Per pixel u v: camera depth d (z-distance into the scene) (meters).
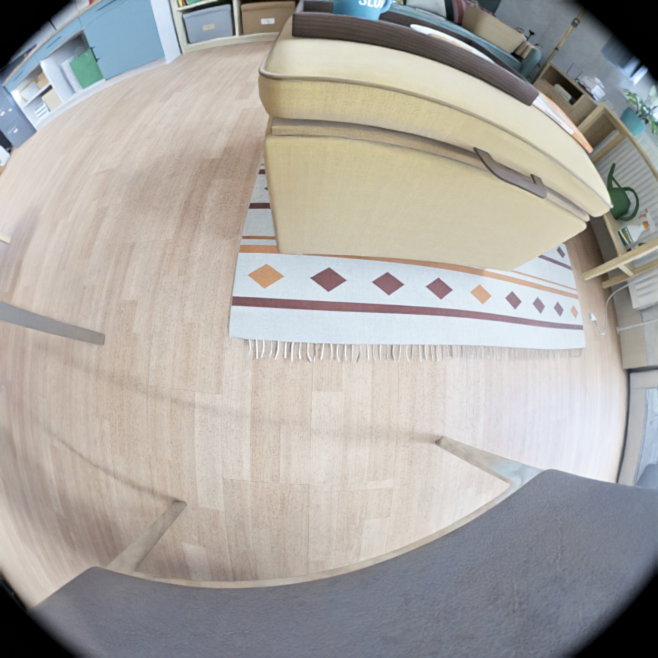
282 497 0.447
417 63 0.153
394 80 0.141
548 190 0.244
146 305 0.495
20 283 0.441
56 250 0.486
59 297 0.463
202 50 0.828
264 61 0.142
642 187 0.322
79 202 0.527
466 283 0.583
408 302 0.553
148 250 0.521
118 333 0.473
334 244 0.446
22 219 0.482
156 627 0.066
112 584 0.102
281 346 0.510
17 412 0.358
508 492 0.220
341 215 0.355
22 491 0.279
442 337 0.547
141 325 0.485
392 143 0.224
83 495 0.363
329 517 0.446
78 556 0.282
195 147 0.601
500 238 0.383
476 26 0.416
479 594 0.088
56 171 0.546
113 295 0.488
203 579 0.366
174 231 0.537
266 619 0.110
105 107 0.656
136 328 0.482
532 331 0.584
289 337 0.512
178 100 0.663
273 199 0.313
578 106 0.381
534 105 0.190
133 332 0.479
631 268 0.535
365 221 0.370
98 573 0.109
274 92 0.153
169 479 0.423
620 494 0.077
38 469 0.336
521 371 0.560
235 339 0.503
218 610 0.115
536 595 0.054
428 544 0.184
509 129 0.159
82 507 0.351
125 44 0.437
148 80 0.720
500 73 0.145
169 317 0.496
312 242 0.437
